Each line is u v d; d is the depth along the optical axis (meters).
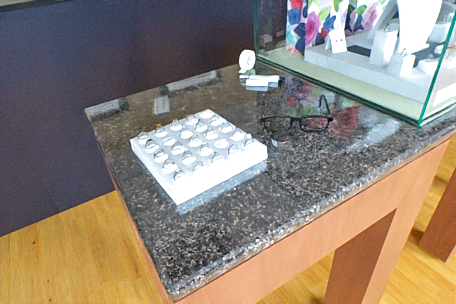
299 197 0.456
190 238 0.409
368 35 0.895
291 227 0.424
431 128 0.578
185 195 0.464
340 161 0.518
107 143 0.625
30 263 1.490
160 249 0.398
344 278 0.887
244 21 1.801
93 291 1.343
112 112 0.741
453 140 2.043
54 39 1.341
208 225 0.426
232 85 0.816
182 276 0.364
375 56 0.723
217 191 0.481
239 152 0.512
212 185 0.489
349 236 0.561
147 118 0.701
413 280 1.271
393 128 0.588
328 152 0.542
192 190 0.469
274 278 0.478
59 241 1.592
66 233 1.634
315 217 0.448
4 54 1.271
